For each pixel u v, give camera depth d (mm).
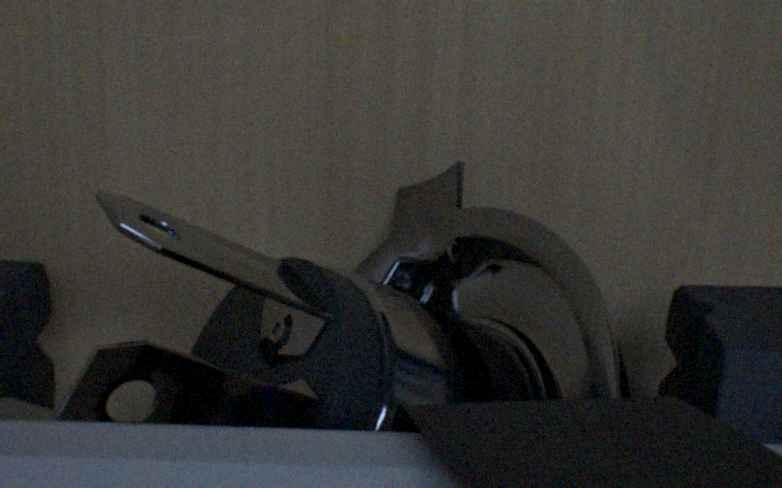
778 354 91
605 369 91
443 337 94
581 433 53
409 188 117
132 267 114
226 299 100
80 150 109
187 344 118
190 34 108
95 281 113
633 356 132
